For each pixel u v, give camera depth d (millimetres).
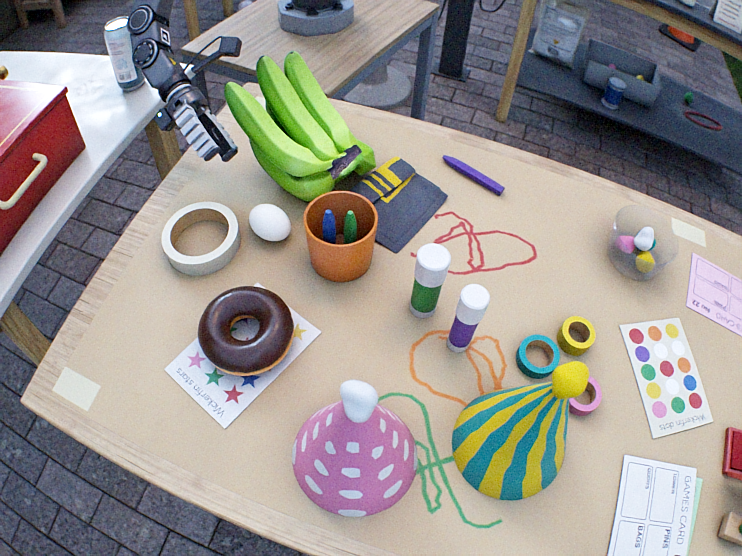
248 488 485
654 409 543
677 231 697
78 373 535
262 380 547
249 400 534
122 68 739
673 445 520
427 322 596
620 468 506
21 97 601
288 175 657
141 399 526
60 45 2204
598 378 565
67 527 1031
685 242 686
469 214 685
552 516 479
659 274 651
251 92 812
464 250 653
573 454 516
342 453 411
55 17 2247
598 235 680
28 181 573
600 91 1723
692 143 1617
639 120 1650
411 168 704
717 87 2270
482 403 505
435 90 1956
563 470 506
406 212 676
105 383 532
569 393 372
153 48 594
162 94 610
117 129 732
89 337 561
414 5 1098
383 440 418
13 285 577
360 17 1050
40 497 1061
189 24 2026
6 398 1193
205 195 685
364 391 359
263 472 495
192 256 630
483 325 597
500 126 1858
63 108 624
